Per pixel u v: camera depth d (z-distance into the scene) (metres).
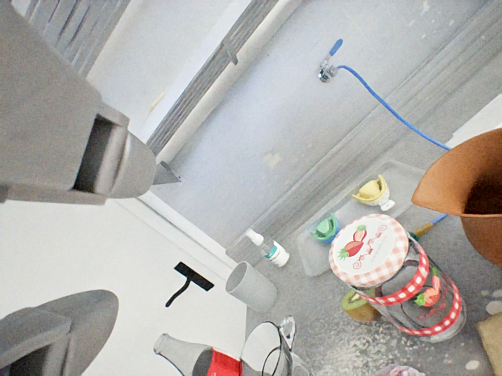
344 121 0.528
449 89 0.478
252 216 0.624
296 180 0.583
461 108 0.430
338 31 0.461
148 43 0.478
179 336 0.821
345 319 0.322
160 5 0.452
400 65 0.482
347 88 0.501
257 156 0.562
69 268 0.712
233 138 0.546
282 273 0.525
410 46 0.468
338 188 0.567
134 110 0.529
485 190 0.223
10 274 0.727
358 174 0.553
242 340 0.823
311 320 0.368
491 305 0.210
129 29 0.468
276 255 0.520
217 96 0.516
